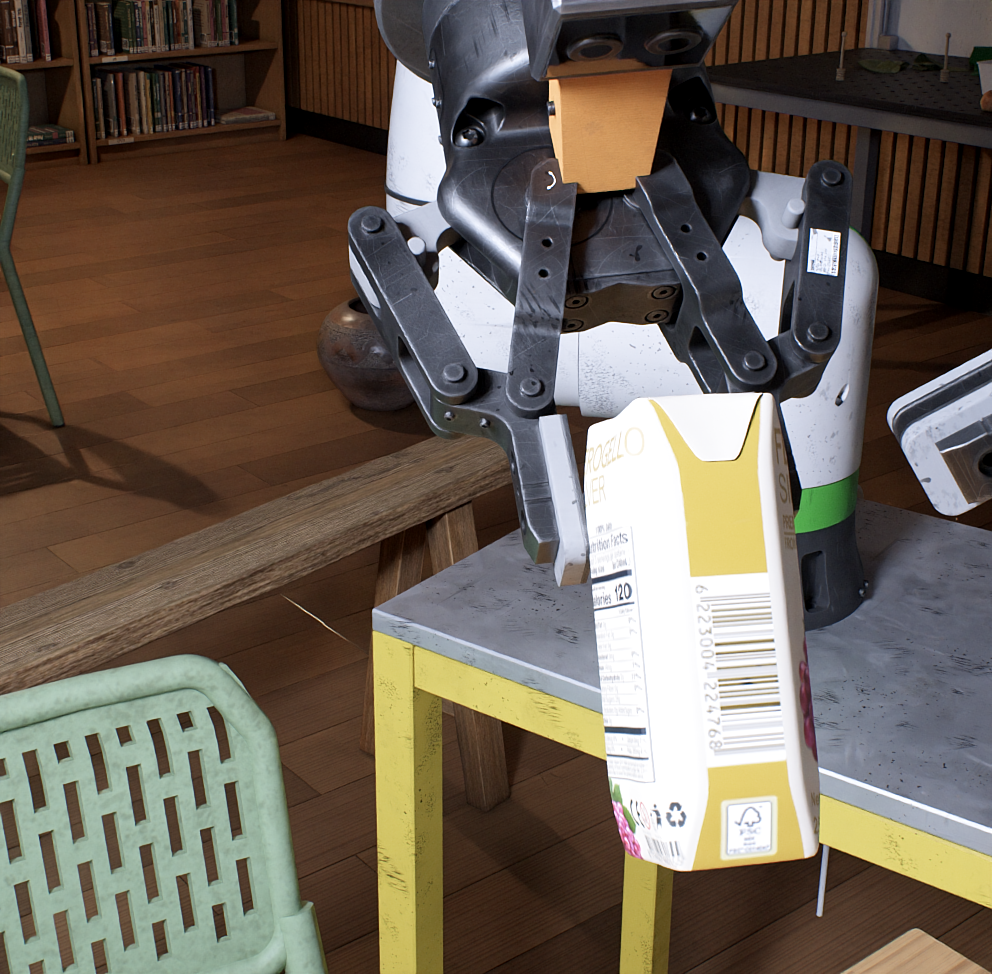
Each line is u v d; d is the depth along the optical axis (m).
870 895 2.040
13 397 3.787
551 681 0.980
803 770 0.346
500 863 2.096
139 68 6.622
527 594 1.078
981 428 0.338
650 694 0.347
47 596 1.751
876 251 4.756
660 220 0.410
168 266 4.928
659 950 1.480
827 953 1.933
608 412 1.025
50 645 1.643
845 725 0.923
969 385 0.353
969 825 0.834
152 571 1.812
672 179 0.413
